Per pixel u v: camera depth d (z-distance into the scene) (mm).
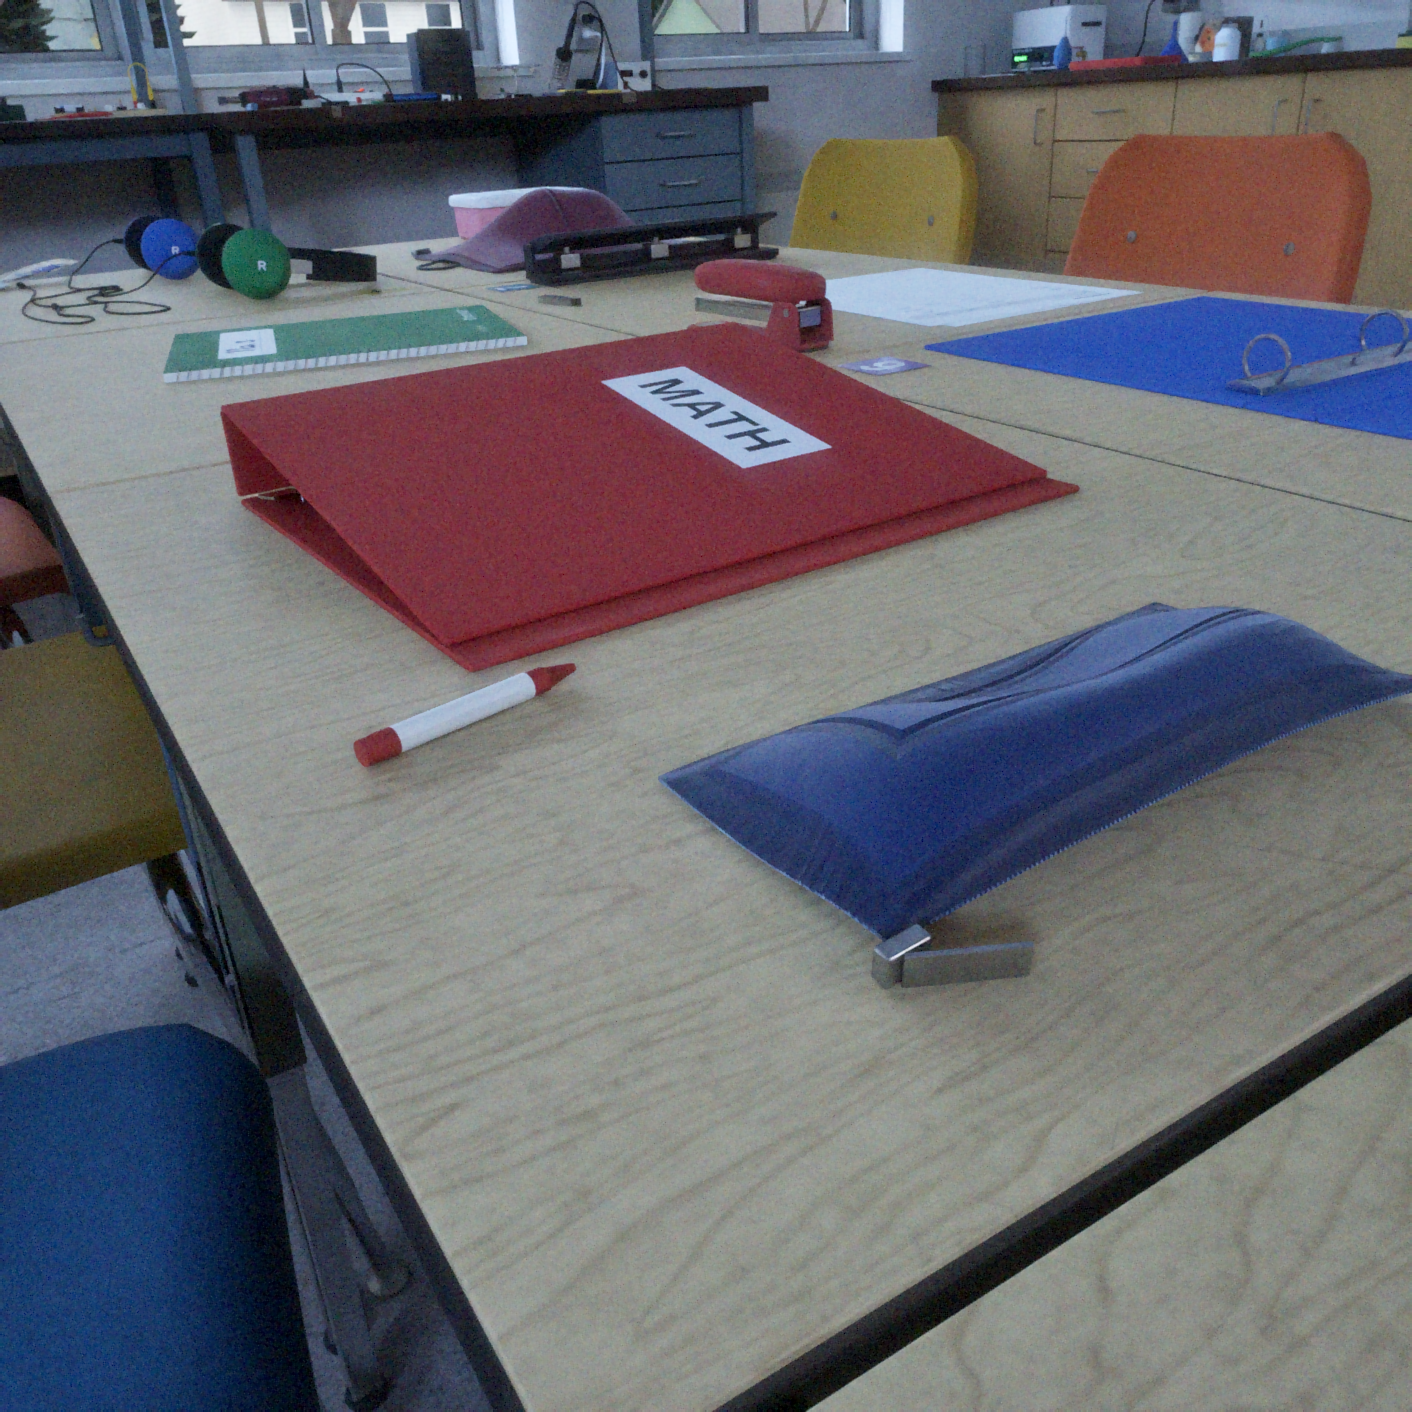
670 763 332
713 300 931
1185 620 340
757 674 381
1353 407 635
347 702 378
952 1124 211
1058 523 498
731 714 357
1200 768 289
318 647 419
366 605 453
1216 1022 230
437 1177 206
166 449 695
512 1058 231
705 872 284
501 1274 188
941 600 429
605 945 261
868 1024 235
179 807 741
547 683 372
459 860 294
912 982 242
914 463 545
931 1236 190
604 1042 234
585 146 3185
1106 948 252
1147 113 3560
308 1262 911
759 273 869
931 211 1829
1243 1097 219
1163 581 434
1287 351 662
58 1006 1357
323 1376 939
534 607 424
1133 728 284
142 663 414
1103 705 286
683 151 3232
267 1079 767
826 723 307
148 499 601
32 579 1279
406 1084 226
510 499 494
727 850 292
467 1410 909
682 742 343
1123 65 3626
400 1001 248
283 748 352
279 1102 776
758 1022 237
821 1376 177
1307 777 309
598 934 265
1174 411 657
